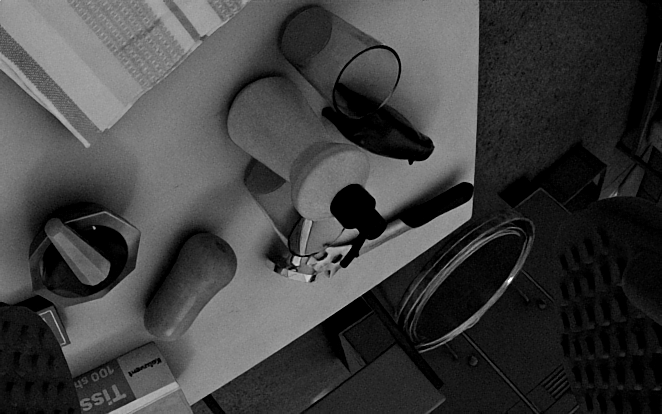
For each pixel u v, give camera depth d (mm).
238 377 2381
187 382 759
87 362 618
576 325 69
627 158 3579
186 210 569
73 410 75
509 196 2693
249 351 797
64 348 583
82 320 574
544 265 2411
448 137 750
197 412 2381
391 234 776
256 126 491
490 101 2180
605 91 2751
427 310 1300
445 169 793
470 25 638
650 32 2690
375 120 564
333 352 2726
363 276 843
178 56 431
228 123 513
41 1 348
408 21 581
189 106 496
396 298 1282
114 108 422
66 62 385
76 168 464
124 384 619
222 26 465
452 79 681
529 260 2438
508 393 2100
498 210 1287
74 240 427
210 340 728
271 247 681
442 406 2117
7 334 63
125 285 582
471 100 729
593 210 65
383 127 568
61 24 368
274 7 482
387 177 727
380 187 731
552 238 2484
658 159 3822
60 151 445
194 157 534
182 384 755
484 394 2116
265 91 499
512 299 2342
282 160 477
